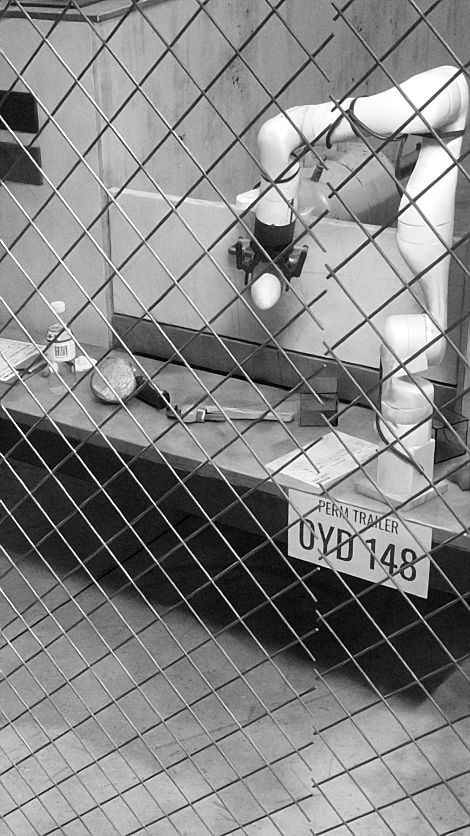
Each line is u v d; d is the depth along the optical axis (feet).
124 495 13.157
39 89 10.723
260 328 10.371
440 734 9.784
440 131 7.769
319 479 9.162
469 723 9.856
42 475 13.654
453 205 7.891
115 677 10.709
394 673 10.429
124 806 9.447
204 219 10.271
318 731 5.891
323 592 11.445
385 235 9.374
